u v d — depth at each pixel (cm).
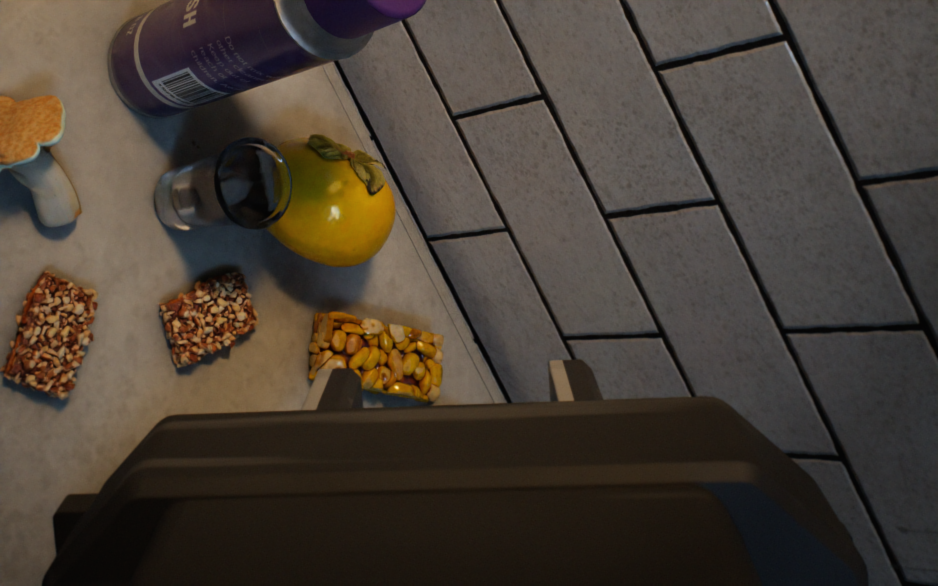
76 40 63.6
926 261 53.4
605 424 18.2
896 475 59.3
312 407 23.0
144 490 17.5
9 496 56.0
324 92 73.0
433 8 68.1
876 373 57.6
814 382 60.4
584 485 16.8
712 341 63.9
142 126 64.8
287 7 52.0
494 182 70.5
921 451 57.7
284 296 67.7
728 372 64.0
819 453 62.0
